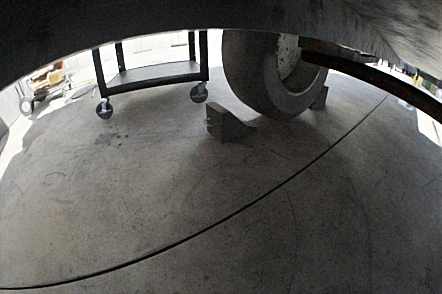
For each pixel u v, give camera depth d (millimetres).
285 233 419
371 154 674
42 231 337
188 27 167
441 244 201
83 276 276
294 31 250
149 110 1053
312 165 635
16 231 284
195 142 765
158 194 532
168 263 353
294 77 951
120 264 333
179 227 440
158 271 333
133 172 609
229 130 735
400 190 472
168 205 499
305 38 313
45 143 767
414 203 401
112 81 1014
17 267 180
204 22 173
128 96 1307
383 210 421
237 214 477
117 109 1099
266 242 402
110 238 387
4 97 924
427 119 1147
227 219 470
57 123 989
